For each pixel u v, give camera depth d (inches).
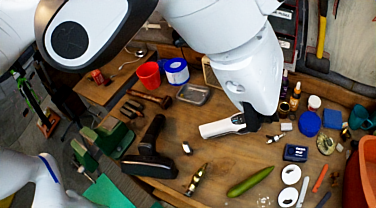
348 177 16.71
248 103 8.97
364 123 22.57
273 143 25.92
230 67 7.26
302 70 29.12
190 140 28.89
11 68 33.59
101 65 5.66
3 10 6.02
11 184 11.24
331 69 23.69
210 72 32.59
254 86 7.52
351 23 16.67
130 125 32.72
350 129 22.93
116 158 28.04
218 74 7.86
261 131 27.64
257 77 7.30
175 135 29.92
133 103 34.75
